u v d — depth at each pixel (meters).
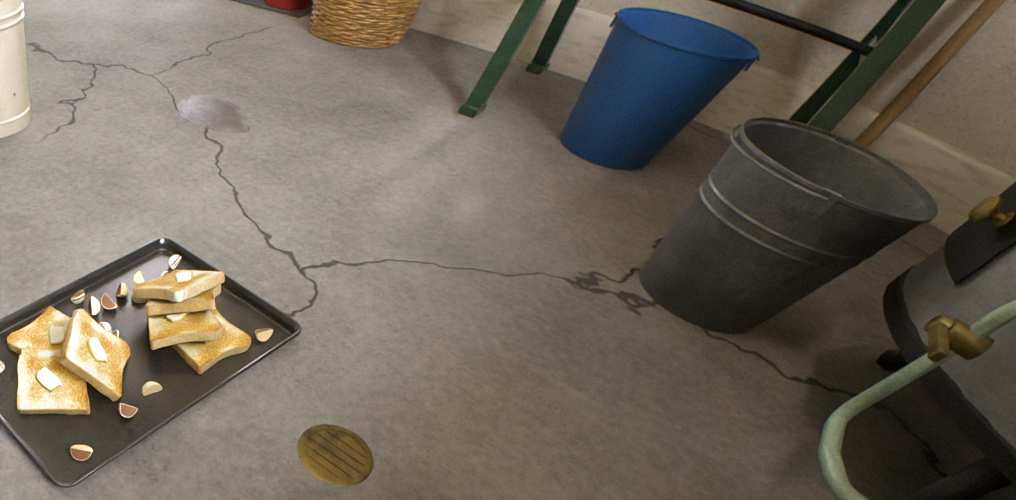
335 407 0.704
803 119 0.983
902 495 0.592
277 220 0.952
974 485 0.457
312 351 0.764
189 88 1.297
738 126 0.669
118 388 0.715
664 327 0.771
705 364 0.726
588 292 0.820
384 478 0.640
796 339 0.751
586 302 0.806
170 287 0.733
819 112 0.786
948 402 0.464
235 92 1.275
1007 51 0.722
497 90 1.263
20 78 1.108
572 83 1.293
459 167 1.046
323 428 0.684
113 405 0.721
